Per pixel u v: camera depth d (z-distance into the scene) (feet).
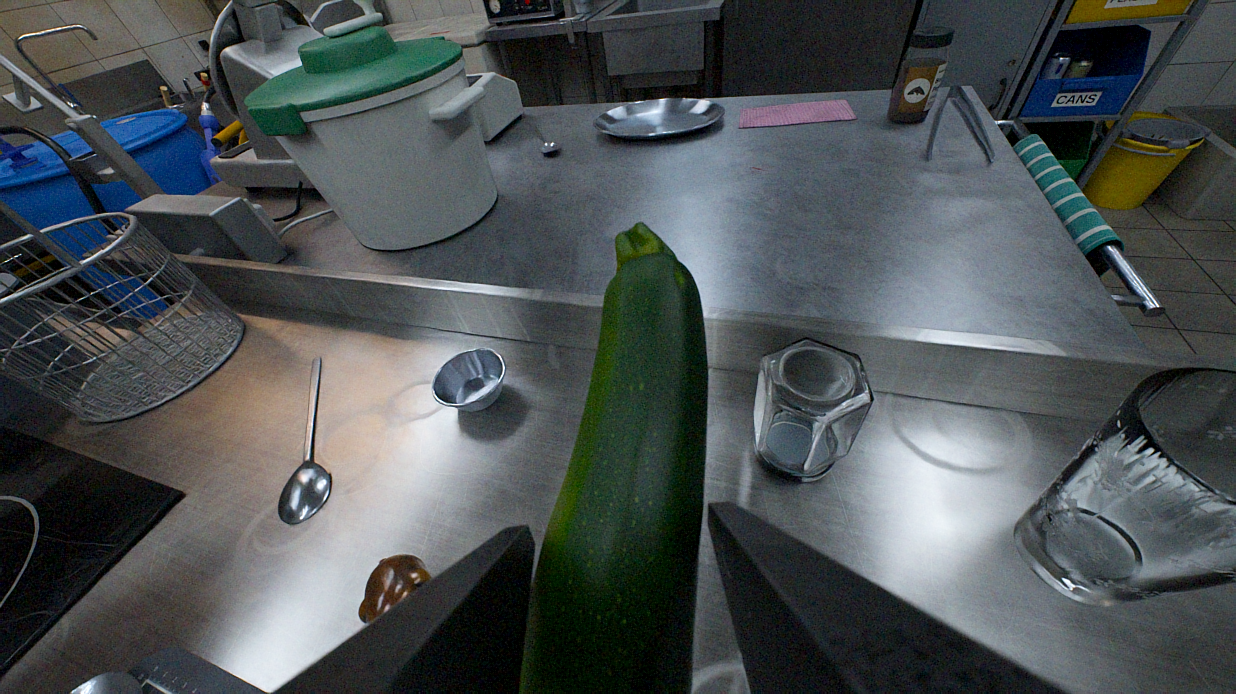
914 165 1.993
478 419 1.308
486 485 1.149
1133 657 0.746
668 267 0.429
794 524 0.974
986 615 0.814
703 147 2.450
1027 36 4.937
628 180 2.290
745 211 1.918
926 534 0.923
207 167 4.182
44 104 5.808
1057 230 1.543
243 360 1.669
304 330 1.751
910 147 2.117
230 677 0.907
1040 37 5.271
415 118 1.730
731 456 1.110
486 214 2.243
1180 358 0.894
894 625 0.166
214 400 1.532
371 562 1.047
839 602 0.187
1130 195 5.684
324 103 1.559
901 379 1.123
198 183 4.199
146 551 1.152
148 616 1.030
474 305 1.454
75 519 1.240
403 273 1.951
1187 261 5.042
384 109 1.648
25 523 1.255
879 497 0.989
